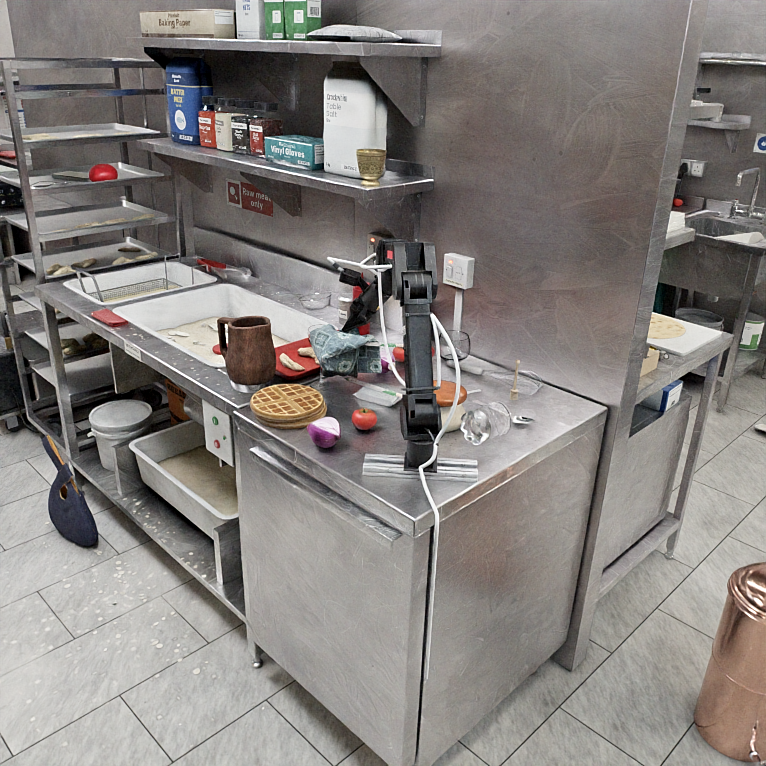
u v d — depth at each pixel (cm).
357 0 209.4
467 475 151.7
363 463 154.2
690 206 436.7
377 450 163.1
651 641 235.0
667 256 384.1
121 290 281.4
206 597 248.0
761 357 407.9
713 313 402.5
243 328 180.6
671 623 242.7
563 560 197.3
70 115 364.6
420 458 150.6
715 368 240.3
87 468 285.4
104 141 273.2
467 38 186.7
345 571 163.2
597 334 183.7
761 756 193.9
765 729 189.3
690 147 431.5
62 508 267.5
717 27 402.6
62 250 314.7
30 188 263.3
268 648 202.8
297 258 263.4
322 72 227.8
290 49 197.1
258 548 190.3
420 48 188.1
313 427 160.6
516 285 197.4
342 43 182.8
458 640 168.5
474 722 190.0
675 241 184.6
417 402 149.8
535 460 167.0
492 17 179.8
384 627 158.3
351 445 164.8
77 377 317.3
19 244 547.1
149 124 311.7
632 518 241.6
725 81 407.5
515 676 199.6
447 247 211.2
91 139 269.5
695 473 330.5
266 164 223.9
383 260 170.2
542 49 172.7
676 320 244.8
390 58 191.0
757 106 399.5
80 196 382.4
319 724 202.8
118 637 229.8
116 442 277.4
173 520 256.3
